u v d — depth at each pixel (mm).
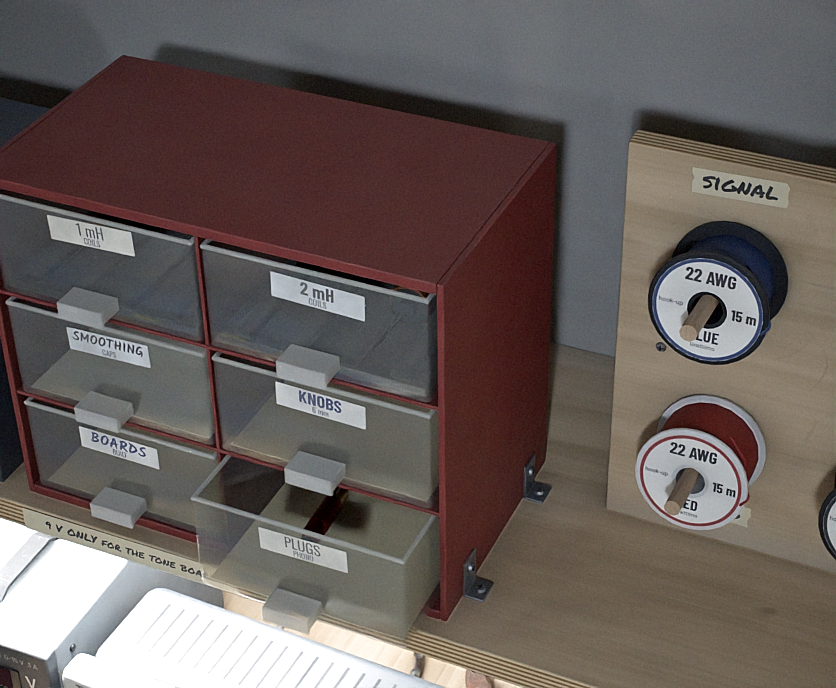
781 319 891
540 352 986
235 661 1122
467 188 886
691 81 1006
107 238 890
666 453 915
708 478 911
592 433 1073
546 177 920
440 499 891
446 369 844
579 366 1130
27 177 901
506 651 922
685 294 854
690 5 980
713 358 864
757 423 934
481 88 1070
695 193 872
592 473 1041
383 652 1336
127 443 972
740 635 930
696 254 842
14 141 934
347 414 885
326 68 1112
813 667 910
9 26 1208
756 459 933
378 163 908
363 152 918
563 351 1144
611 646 924
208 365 912
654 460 920
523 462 1007
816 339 889
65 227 899
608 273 1105
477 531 954
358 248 841
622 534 997
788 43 967
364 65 1098
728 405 931
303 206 874
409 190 885
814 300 877
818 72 969
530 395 988
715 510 918
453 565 928
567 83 1042
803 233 858
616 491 1003
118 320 924
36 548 1195
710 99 1007
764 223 865
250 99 969
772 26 966
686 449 909
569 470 1044
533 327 962
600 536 995
